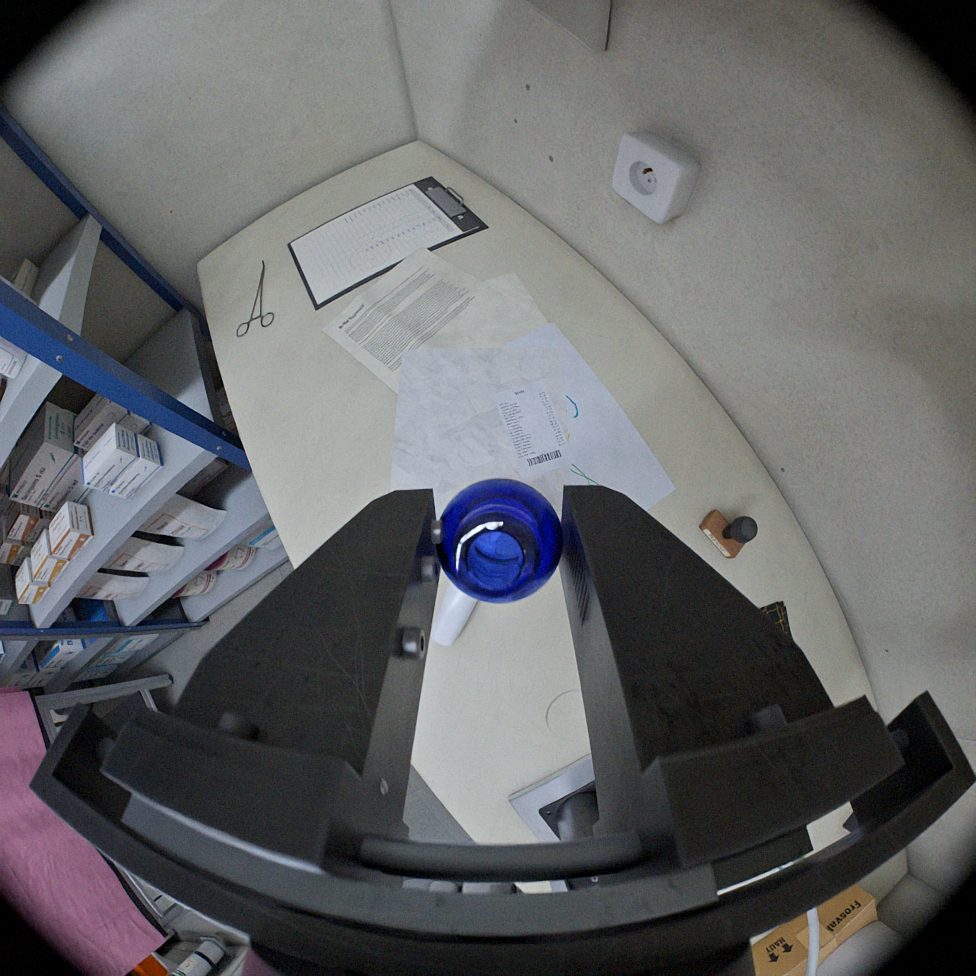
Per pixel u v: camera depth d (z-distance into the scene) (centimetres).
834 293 21.4
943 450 16.7
